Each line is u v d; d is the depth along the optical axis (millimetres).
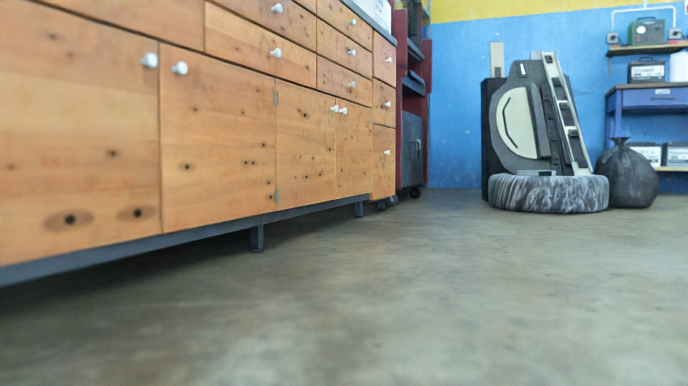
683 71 3359
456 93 4538
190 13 1007
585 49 4093
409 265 1221
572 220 2121
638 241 1561
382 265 1222
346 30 1850
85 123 775
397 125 2671
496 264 1228
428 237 1665
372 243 1547
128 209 865
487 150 3047
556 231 1794
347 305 884
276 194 1364
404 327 766
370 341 707
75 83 755
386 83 2398
